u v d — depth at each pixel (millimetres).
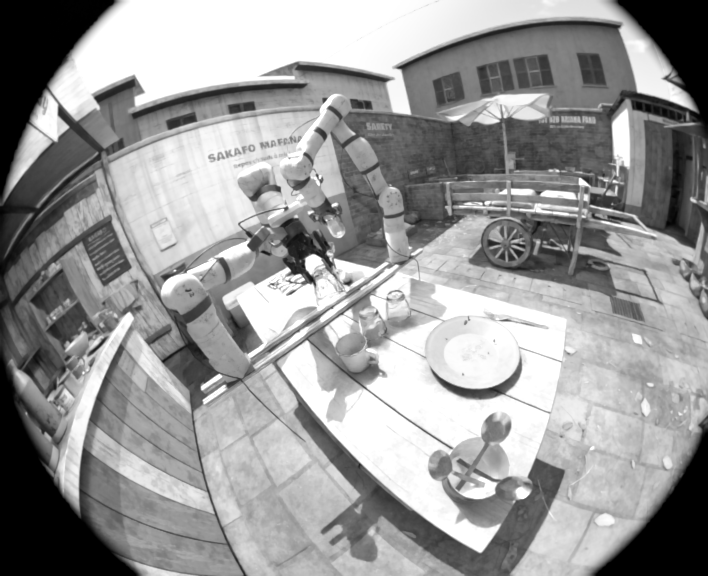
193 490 546
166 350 1792
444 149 4977
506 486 136
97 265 1117
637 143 1326
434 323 585
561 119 2904
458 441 295
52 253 660
